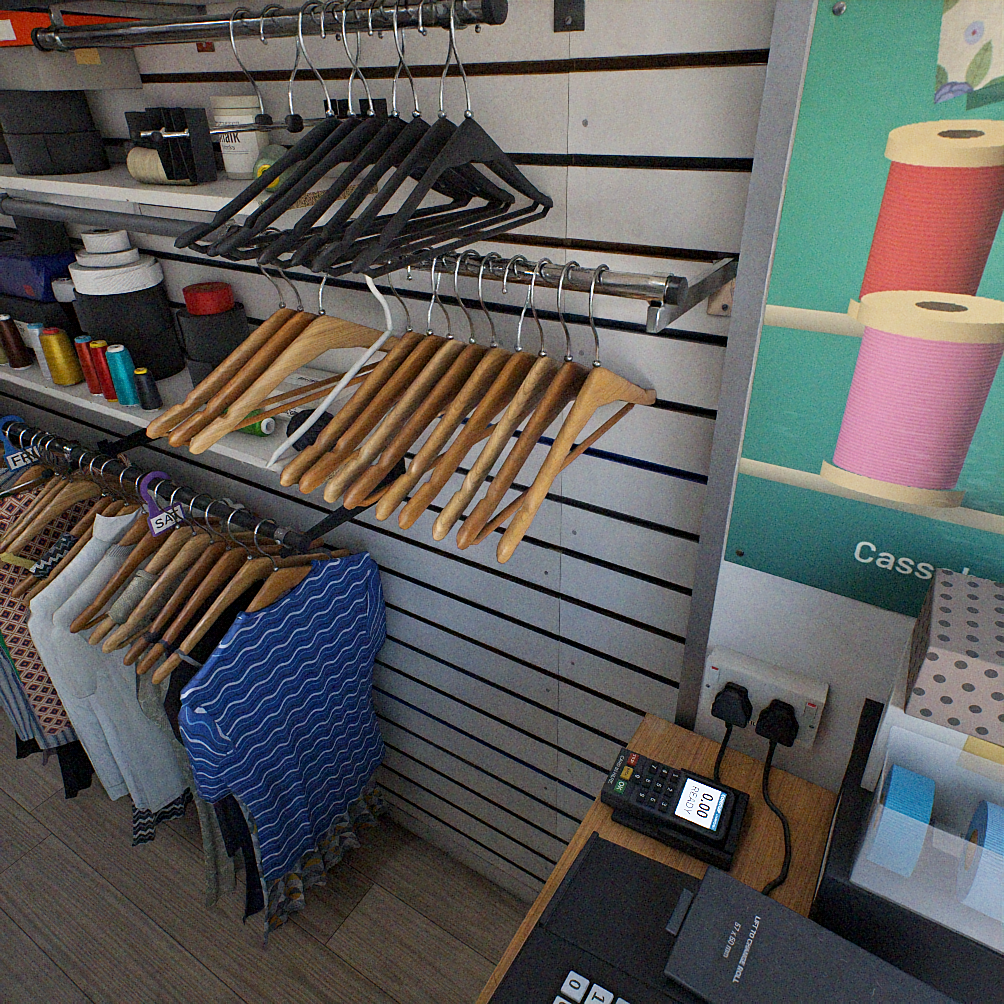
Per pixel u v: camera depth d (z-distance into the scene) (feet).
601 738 4.509
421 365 2.782
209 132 2.380
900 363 2.239
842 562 2.645
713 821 2.861
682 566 3.557
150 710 4.526
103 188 3.481
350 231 2.111
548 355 3.421
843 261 2.197
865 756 2.510
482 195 3.001
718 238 2.758
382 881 6.202
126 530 4.648
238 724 3.998
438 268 2.579
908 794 2.037
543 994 2.080
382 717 5.954
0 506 4.908
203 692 3.724
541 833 5.401
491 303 3.464
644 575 3.779
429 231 2.575
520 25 2.803
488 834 5.849
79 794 7.060
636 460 3.478
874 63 1.947
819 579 2.727
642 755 3.146
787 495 2.641
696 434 3.185
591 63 2.770
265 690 4.111
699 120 2.610
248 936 5.844
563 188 3.004
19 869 6.412
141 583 4.234
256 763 4.204
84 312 4.506
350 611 4.622
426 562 4.666
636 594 3.805
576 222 3.041
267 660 4.068
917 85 1.919
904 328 2.190
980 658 1.974
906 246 2.093
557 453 2.269
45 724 5.627
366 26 2.311
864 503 2.500
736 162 2.650
